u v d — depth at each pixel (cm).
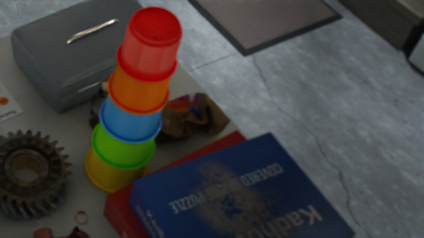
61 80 116.6
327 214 96.6
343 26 247.9
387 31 241.4
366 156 208.5
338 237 94.2
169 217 96.0
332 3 256.4
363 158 207.9
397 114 220.0
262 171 101.5
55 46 121.9
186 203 97.5
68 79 116.8
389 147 210.9
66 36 123.7
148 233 99.9
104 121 102.7
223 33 243.6
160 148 117.2
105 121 102.3
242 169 101.7
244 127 215.5
